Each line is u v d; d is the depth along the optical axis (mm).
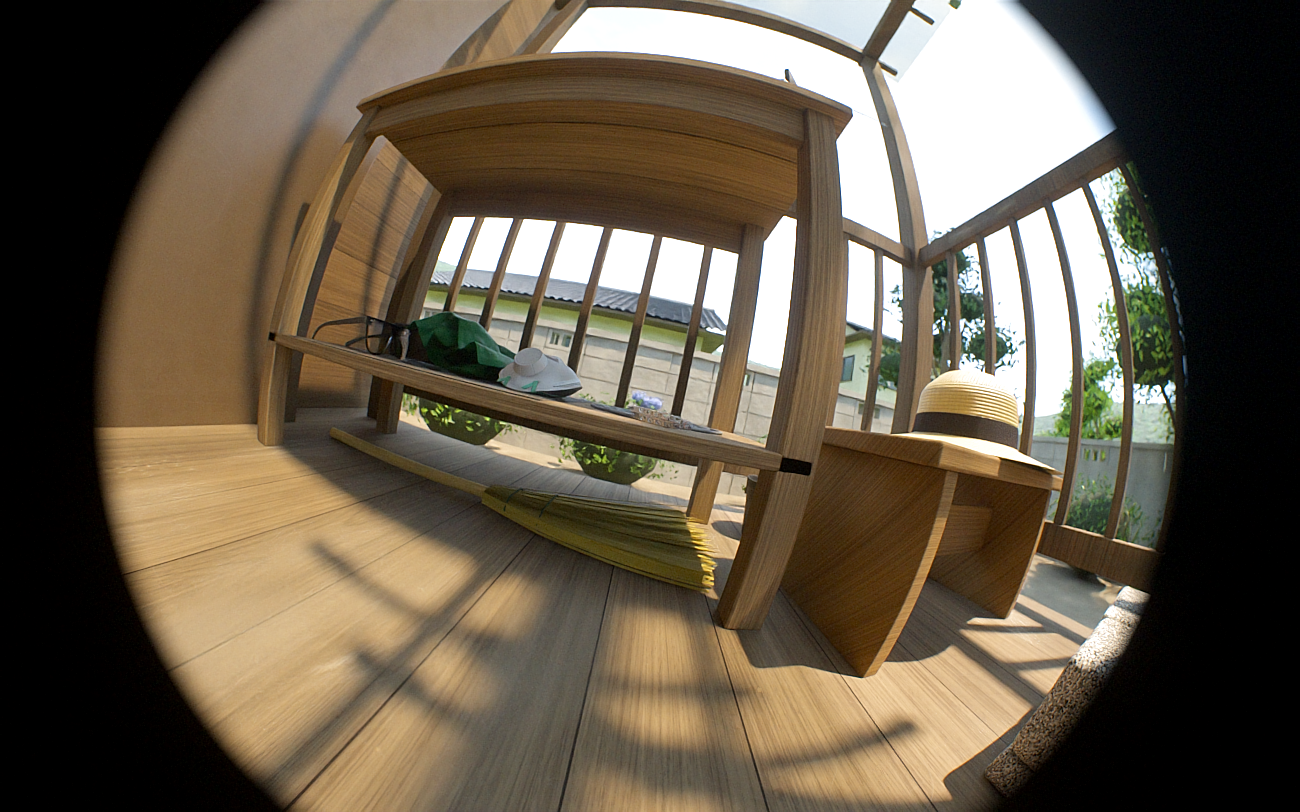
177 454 119
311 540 204
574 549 407
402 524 327
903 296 802
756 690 191
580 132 461
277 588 122
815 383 290
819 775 91
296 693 60
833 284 292
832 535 330
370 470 437
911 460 212
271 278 336
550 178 622
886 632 192
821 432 289
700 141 440
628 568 386
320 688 76
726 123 321
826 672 207
